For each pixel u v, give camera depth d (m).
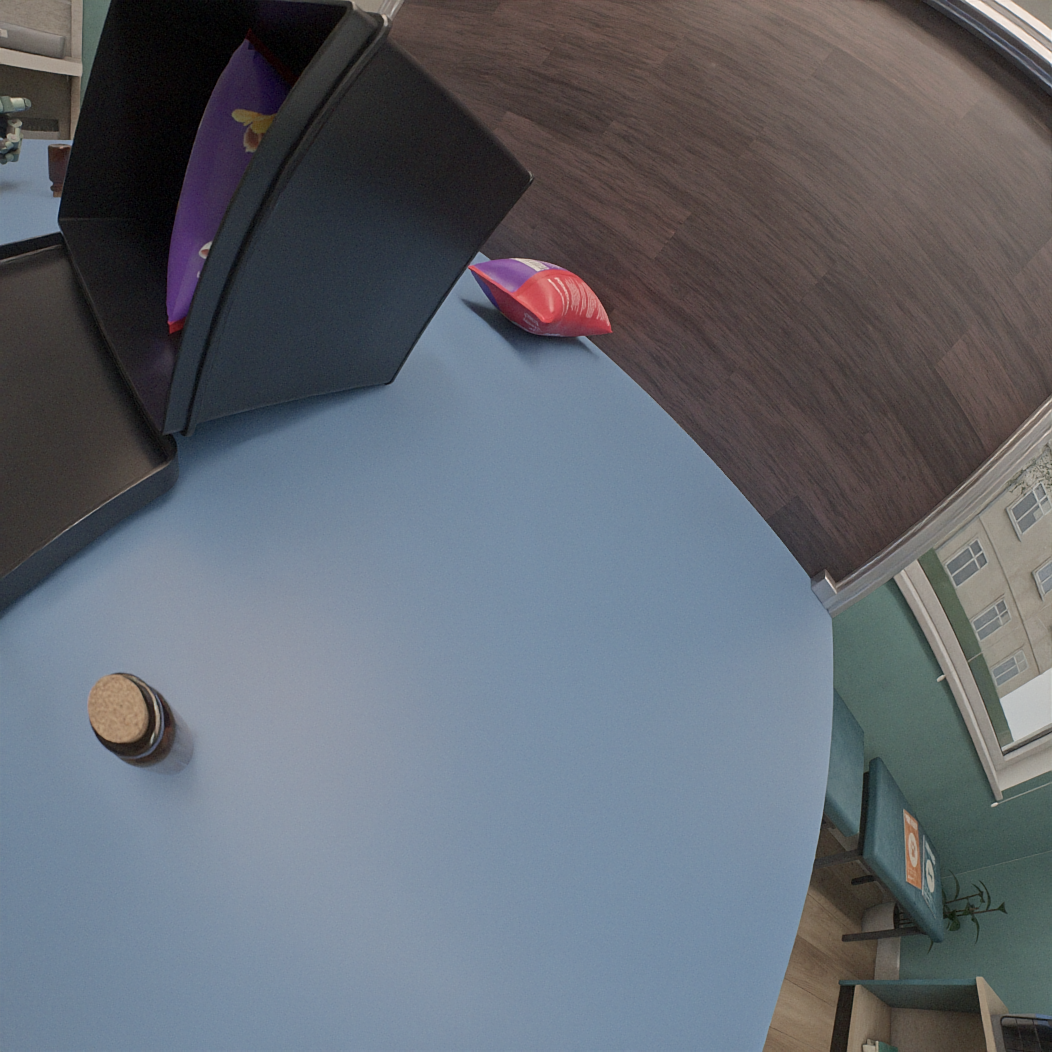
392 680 0.167
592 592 0.263
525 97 0.431
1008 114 0.129
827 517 0.470
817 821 0.237
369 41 0.065
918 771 0.926
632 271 0.490
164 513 0.147
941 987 0.420
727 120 0.327
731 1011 0.109
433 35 0.421
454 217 0.182
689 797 0.202
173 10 0.071
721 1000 0.114
